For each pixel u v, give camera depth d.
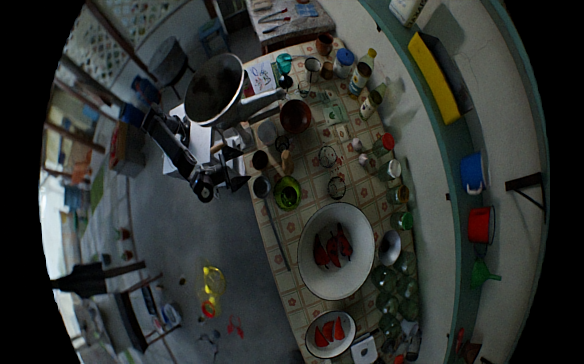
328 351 0.591
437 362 0.336
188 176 0.454
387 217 0.669
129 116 1.244
